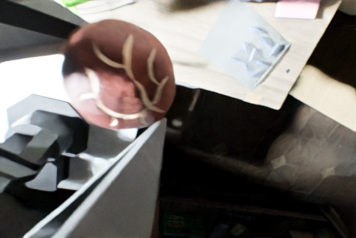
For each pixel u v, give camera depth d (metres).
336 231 1.756
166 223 1.430
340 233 1.725
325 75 0.929
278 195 1.876
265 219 1.711
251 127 1.443
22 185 1.490
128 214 0.050
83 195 0.071
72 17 0.076
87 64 0.070
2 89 0.467
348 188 1.937
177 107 1.299
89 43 0.069
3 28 0.071
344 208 2.106
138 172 0.062
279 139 1.529
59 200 1.608
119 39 0.070
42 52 0.081
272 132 1.486
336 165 1.749
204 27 0.356
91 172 0.621
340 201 2.034
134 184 0.058
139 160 0.066
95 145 0.572
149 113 0.084
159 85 0.080
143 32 0.075
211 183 1.697
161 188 1.663
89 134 0.552
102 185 0.055
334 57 0.903
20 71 0.451
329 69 0.915
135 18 0.338
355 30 0.833
